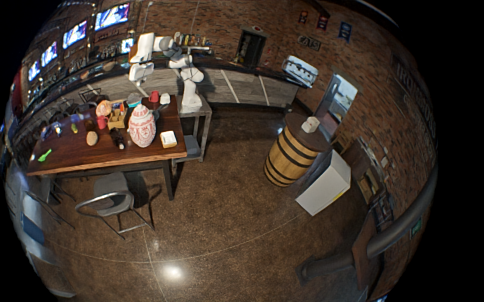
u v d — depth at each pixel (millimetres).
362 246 443
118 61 3429
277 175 1911
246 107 3500
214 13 3279
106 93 1931
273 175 1975
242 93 3138
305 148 1494
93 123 898
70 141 747
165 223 1425
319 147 1398
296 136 1449
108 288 532
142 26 2797
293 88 3407
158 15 2690
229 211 1701
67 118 904
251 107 3547
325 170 1445
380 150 1910
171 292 852
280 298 879
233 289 1006
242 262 1269
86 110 1064
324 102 4058
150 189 1656
